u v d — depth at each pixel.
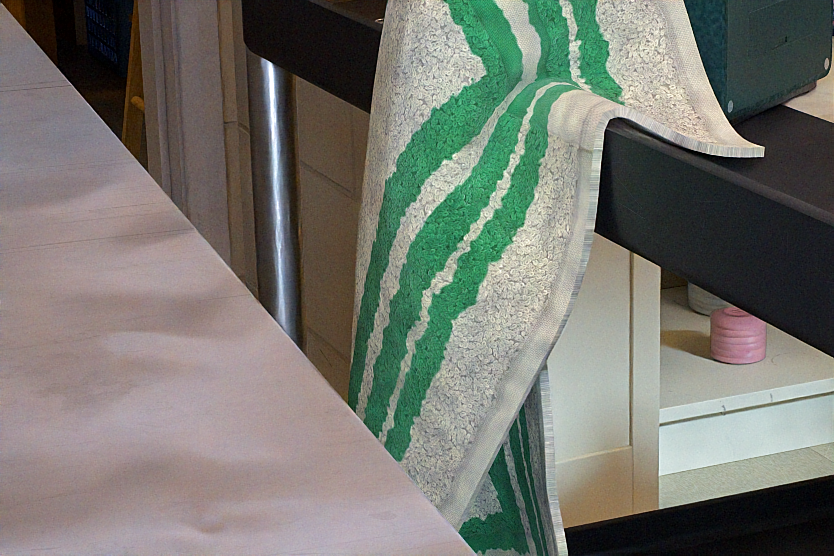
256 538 0.396
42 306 0.534
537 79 0.773
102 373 0.485
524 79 0.766
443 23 0.751
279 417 0.456
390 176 0.763
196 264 0.565
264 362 0.489
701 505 1.270
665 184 0.689
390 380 0.788
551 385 2.282
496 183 0.758
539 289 0.742
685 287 3.042
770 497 1.288
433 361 0.764
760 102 0.818
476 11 0.750
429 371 0.767
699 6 0.788
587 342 2.288
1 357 0.497
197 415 0.458
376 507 0.408
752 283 0.647
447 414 0.768
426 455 0.781
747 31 0.800
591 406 2.311
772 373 2.693
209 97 2.689
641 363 2.318
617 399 2.324
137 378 0.481
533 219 0.750
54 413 0.461
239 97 2.704
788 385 2.650
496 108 0.759
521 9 0.754
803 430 2.713
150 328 0.515
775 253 0.633
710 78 0.793
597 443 2.327
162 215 0.612
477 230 0.751
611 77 0.779
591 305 2.278
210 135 2.703
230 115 2.719
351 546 0.392
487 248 0.749
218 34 2.673
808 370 2.700
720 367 2.719
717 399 2.612
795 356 2.752
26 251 0.581
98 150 0.689
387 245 0.770
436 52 0.750
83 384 0.478
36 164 0.673
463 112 0.748
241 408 0.461
